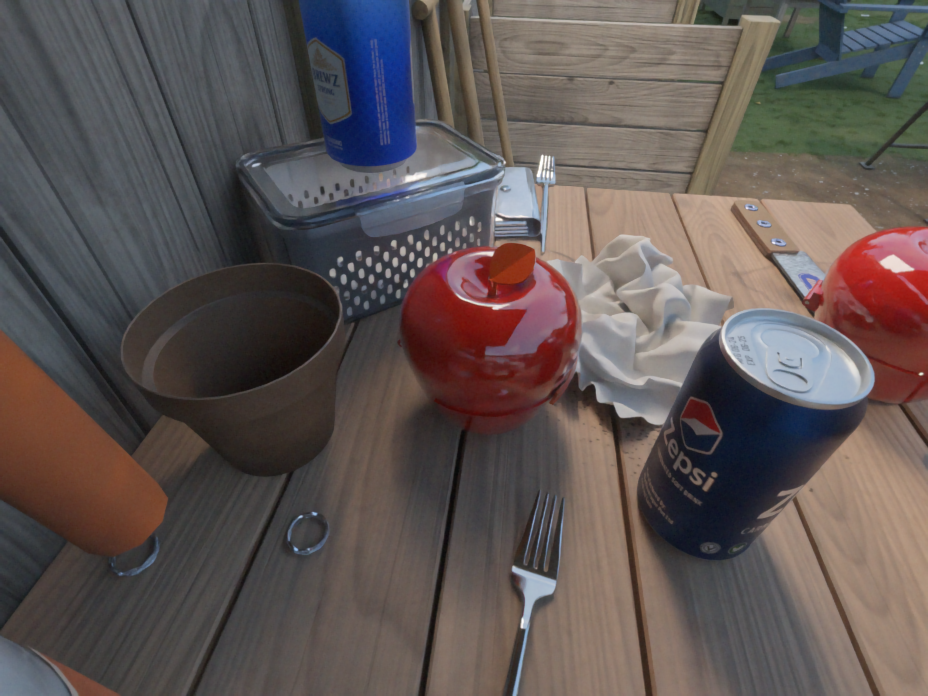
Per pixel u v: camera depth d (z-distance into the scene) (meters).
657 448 0.239
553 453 0.292
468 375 0.232
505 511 0.264
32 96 0.212
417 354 0.244
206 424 0.215
